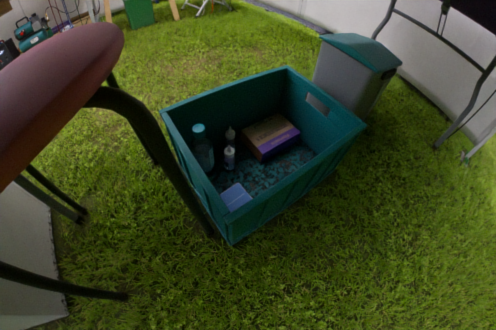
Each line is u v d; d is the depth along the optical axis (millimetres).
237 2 1823
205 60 983
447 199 520
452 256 378
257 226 465
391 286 382
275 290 395
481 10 267
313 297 385
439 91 697
